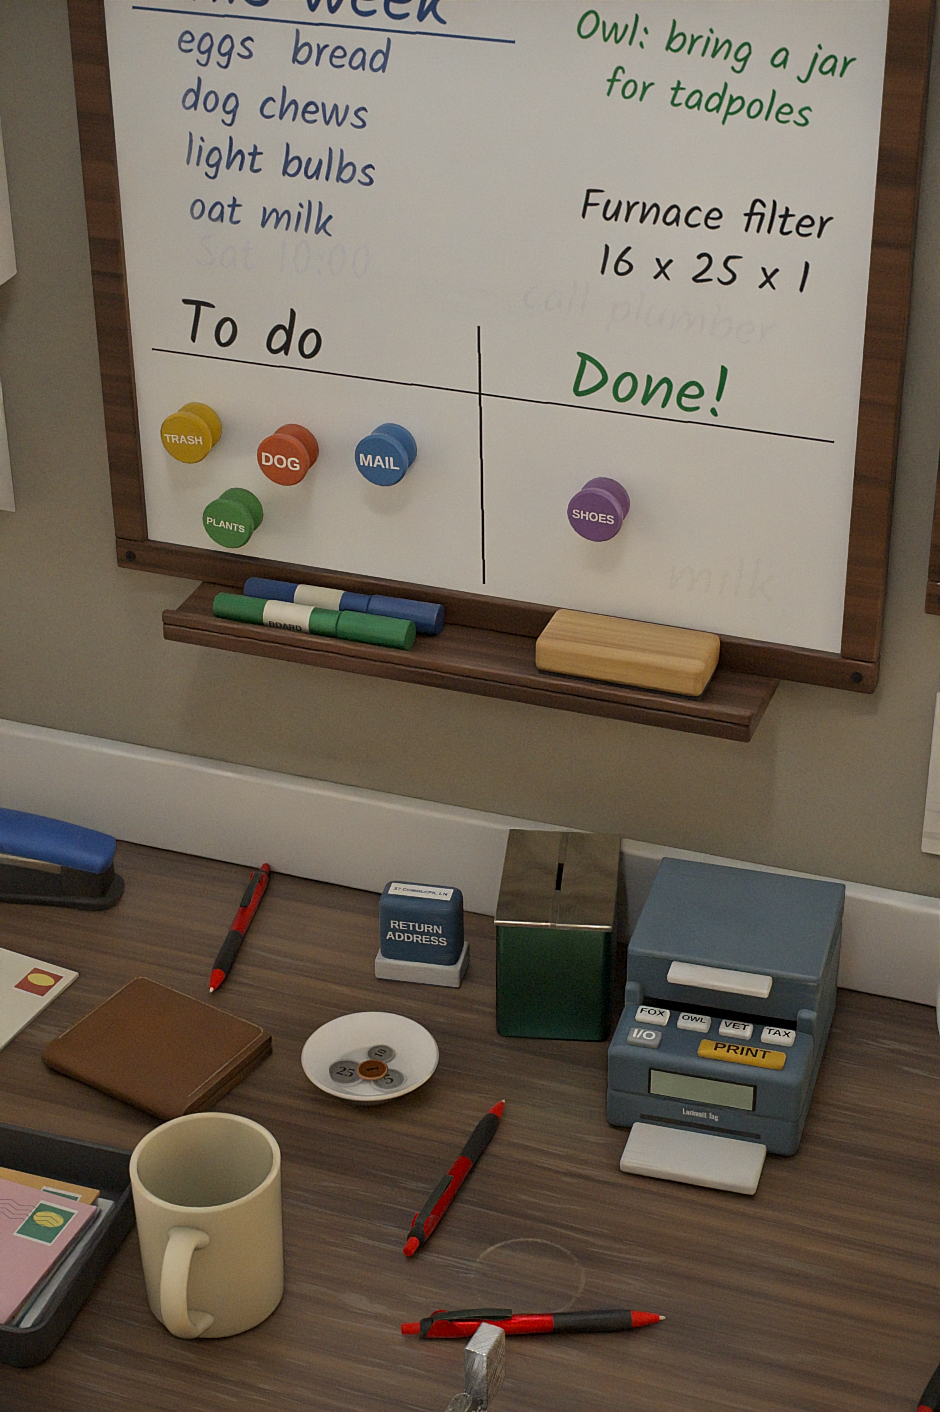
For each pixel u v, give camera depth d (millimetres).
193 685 1724
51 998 1638
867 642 1510
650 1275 1422
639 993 1526
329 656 1578
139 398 1610
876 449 1447
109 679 1746
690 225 1425
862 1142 1516
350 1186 1487
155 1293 1380
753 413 1468
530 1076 1571
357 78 1451
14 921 1715
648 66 1388
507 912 1564
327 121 1469
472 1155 1495
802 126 1375
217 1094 1549
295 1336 1385
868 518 1470
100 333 1589
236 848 1760
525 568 1573
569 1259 1434
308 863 1745
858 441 1448
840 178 1382
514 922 1556
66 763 1776
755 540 1509
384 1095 1524
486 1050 1593
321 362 1551
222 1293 1364
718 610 1541
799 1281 1417
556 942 1561
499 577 1583
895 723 1550
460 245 1480
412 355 1527
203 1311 1369
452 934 1628
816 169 1384
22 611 1743
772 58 1362
